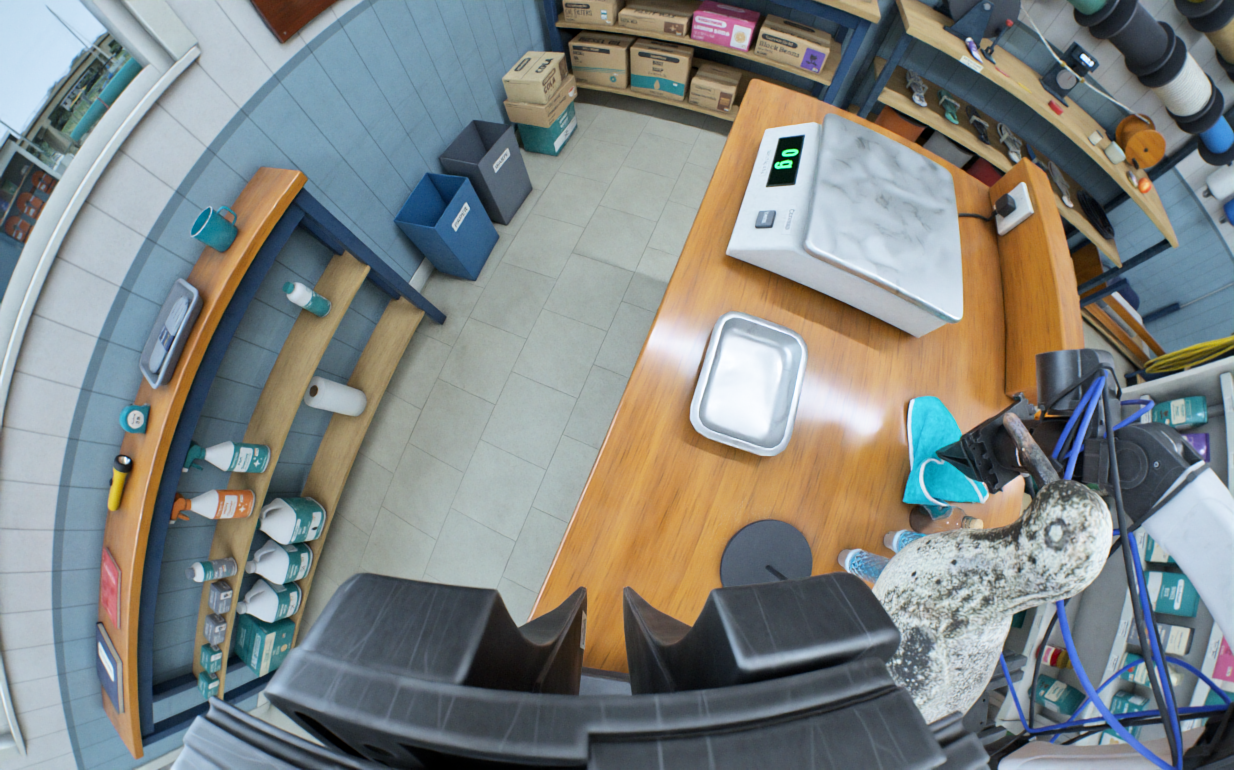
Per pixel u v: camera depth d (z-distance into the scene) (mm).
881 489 382
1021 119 1019
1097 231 934
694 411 388
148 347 494
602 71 1543
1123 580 483
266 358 892
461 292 1512
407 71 917
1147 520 92
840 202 376
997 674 263
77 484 344
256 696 958
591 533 389
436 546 1246
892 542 345
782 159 447
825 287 420
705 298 454
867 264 353
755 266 463
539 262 1529
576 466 1306
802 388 419
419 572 1221
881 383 415
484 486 1300
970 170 1305
